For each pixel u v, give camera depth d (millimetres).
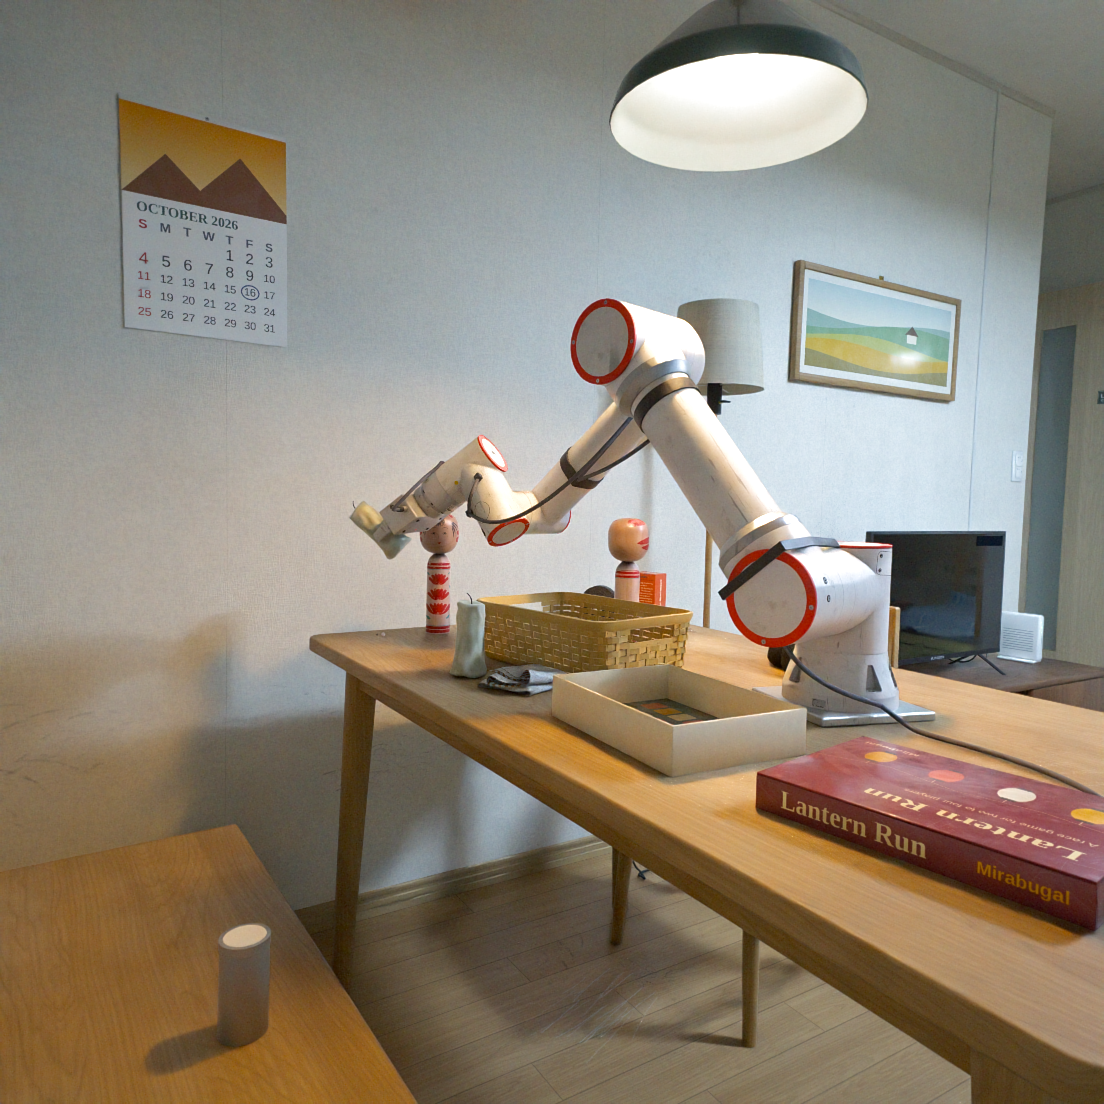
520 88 2008
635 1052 1486
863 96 1120
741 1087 1409
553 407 2114
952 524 3085
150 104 1587
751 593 982
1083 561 3901
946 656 2730
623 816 737
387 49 1828
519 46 2000
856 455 2768
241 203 1682
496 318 2010
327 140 1769
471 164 1951
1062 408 3993
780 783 725
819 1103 1381
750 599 983
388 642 1523
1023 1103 503
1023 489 3325
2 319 1487
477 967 1733
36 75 1495
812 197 2575
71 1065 826
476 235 1968
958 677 2701
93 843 1614
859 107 1149
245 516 1724
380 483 1876
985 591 2828
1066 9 2600
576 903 2009
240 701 1742
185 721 1687
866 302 2717
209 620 1699
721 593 1008
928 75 2833
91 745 1601
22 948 1029
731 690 1007
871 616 1058
